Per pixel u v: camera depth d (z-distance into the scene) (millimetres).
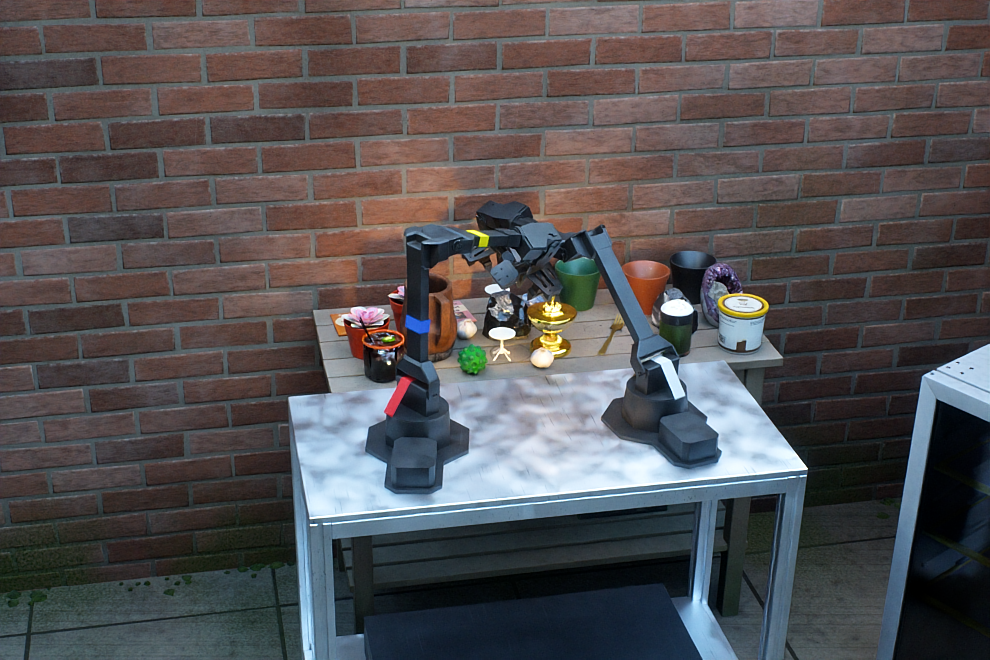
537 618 3317
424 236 2772
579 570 3920
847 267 3892
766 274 3848
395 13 3338
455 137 3498
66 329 3504
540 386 3185
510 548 3624
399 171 3507
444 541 3647
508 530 3697
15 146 3286
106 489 3719
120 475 3708
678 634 3274
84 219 3394
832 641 3665
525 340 3469
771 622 3052
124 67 3260
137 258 3463
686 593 3836
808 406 4063
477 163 3542
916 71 3679
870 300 3956
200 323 3573
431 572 3527
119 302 3505
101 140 3321
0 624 3665
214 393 3661
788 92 3629
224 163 3406
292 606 3756
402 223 3569
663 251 3754
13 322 3468
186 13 3237
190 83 3310
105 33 3221
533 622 3304
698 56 3537
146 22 3230
